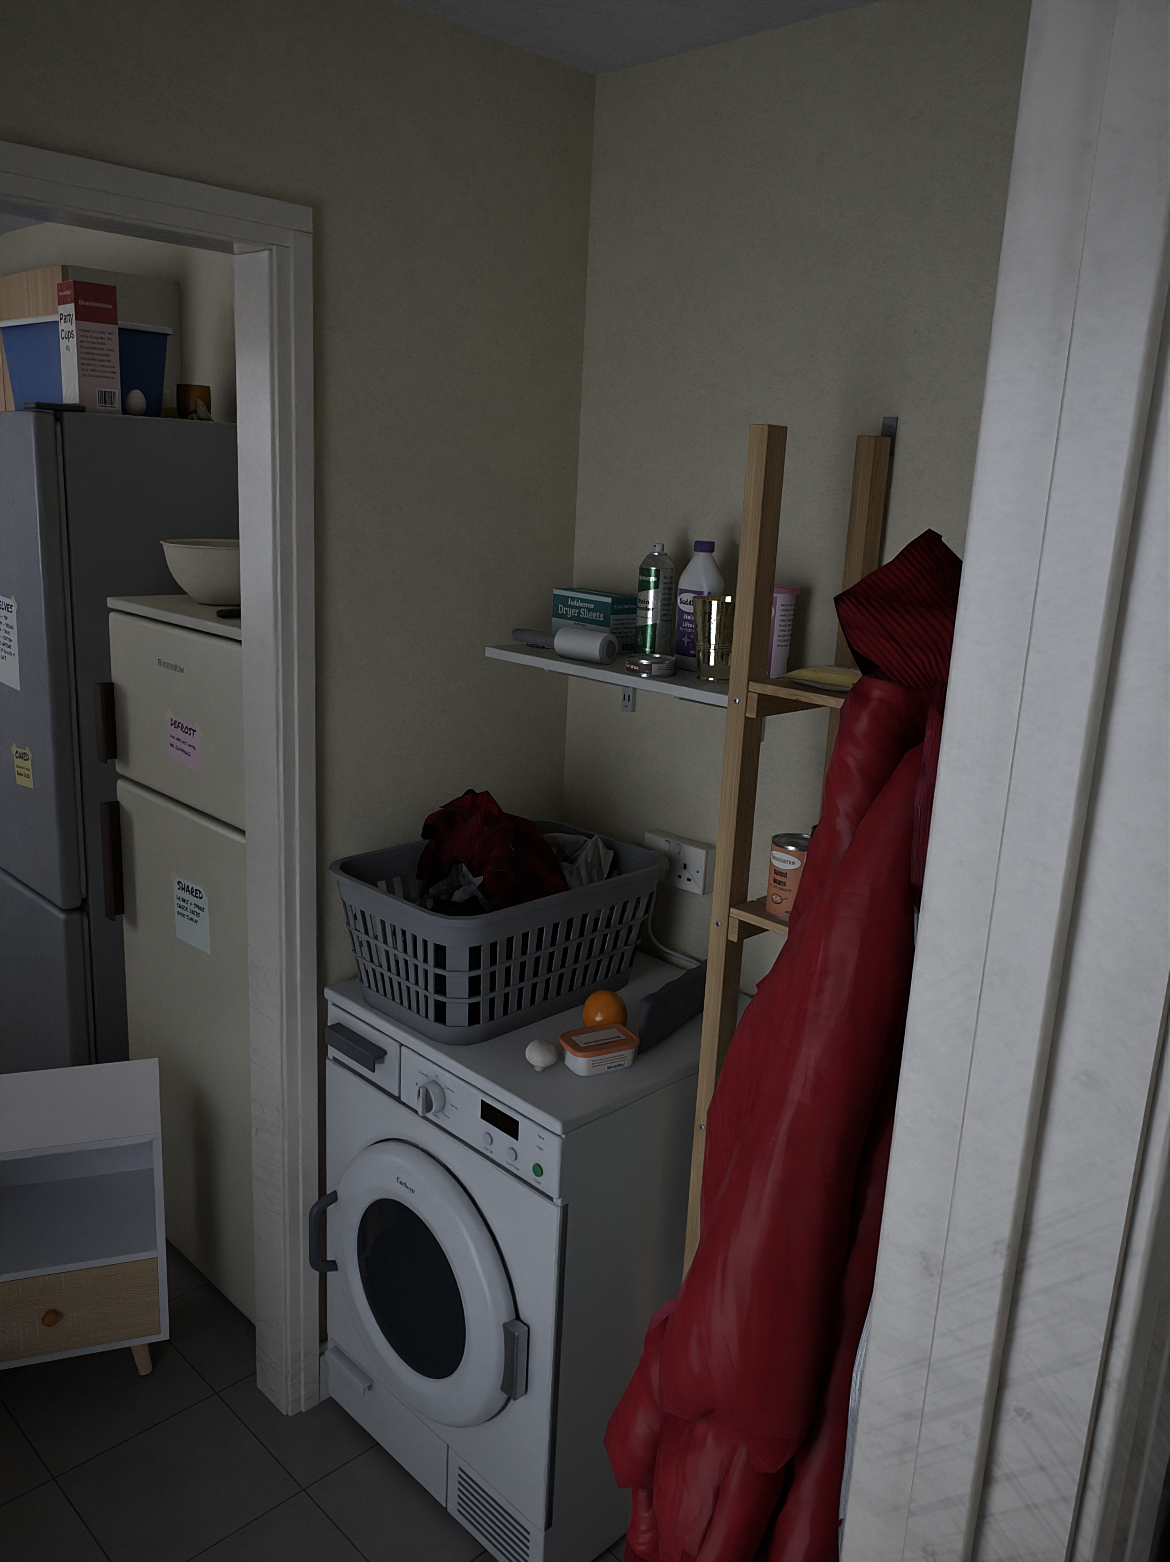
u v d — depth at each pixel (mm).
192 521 2739
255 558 1920
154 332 2770
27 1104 2263
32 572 2570
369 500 1987
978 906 524
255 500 1896
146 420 2619
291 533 1887
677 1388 715
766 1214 669
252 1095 2182
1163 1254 512
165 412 2939
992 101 1647
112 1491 2087
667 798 2249
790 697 1634
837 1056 660
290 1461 2168
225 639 2147
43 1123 2202
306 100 1770
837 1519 699
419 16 1869
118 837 2554
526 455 2199
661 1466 772
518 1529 1914
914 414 1792
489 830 1980
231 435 2761
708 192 1997
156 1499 2075
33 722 2683
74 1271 2201
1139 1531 553
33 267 3878
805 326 1902
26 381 2817
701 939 2237
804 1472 707
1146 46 420
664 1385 727
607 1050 1823
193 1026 2436
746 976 2173
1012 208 478
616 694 2305
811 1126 663
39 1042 2942
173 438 2669
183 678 2260
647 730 2261
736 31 1887
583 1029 1884
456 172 1973
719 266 2002
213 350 3169
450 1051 1887
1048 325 468
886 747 681
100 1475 2118
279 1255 2194
